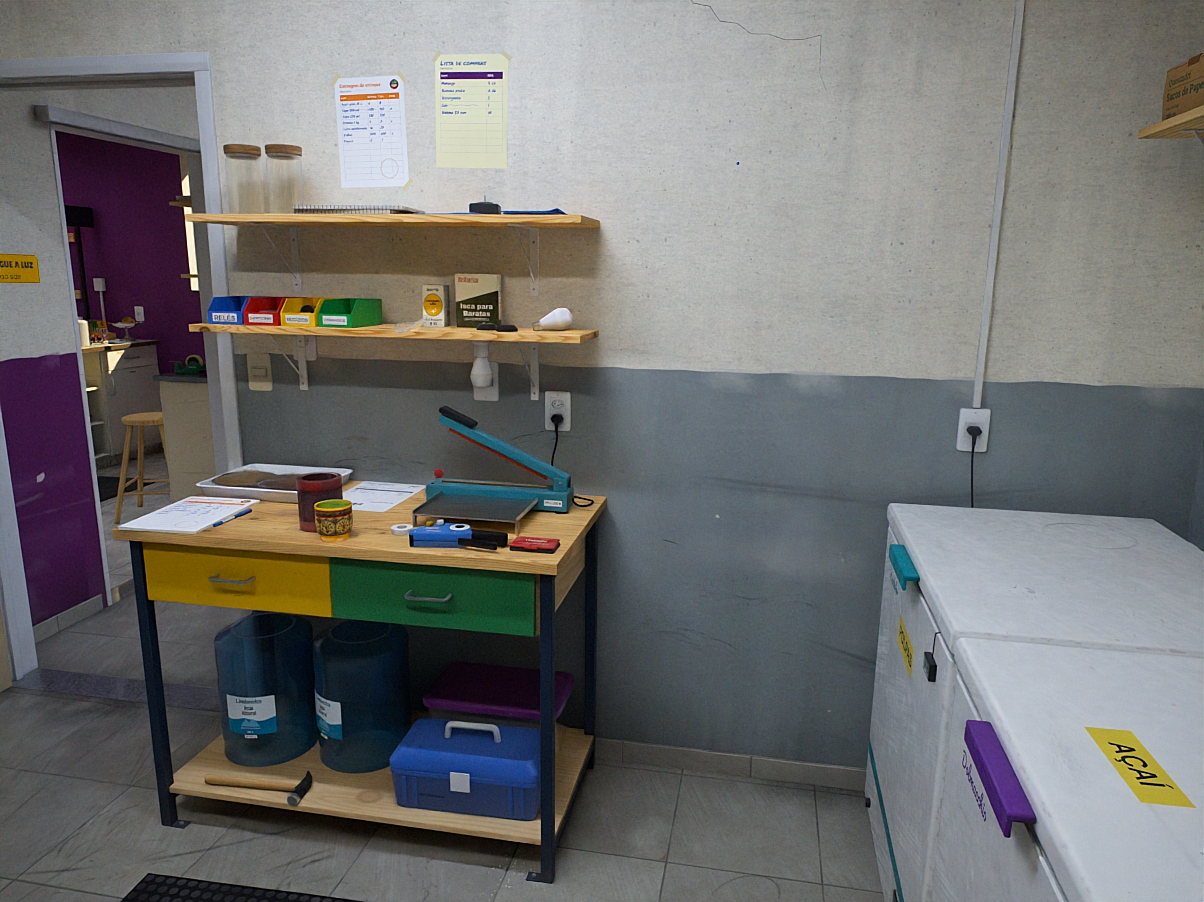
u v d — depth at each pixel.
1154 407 2.157
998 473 2.263
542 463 2.306
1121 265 2.103
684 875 2.162
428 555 1.961
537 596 1.979
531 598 1.964
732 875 2.164
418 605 2.025
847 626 2.431
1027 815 0.986
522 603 1.971
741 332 2.313
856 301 2.239
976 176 2.122
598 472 2.475
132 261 6.796
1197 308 2.092
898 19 2.081
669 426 2.406
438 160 2.369
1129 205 2.072
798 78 2.152
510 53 2.272
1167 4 1.971
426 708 2.756
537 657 2.641
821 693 2.489
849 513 2.361
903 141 2.137
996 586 1.656
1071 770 1.043
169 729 2.805
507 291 2.412
